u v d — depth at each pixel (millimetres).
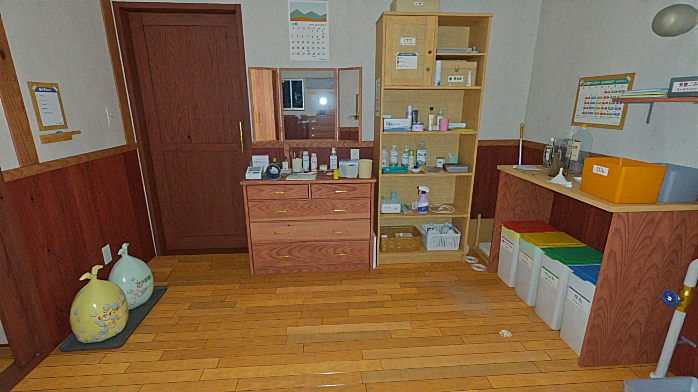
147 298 2202
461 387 1569
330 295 2317
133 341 1871
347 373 1650
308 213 2463
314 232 2509
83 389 1558
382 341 1871
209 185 2889
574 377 1627
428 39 2280
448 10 2546
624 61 1884
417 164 2780
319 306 2192
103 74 2282
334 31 2527
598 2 2052
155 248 2892
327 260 2582
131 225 2562
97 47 2227
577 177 1899
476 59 2466
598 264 1846
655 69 1710
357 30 2537
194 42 2571
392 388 1564
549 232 2300
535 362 1721
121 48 2442
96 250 2164
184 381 1603
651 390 1498
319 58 2563
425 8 2249
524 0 2566
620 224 1471
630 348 1675
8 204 1561
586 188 1656
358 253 2585
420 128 2482
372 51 2587
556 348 1818
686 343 1582
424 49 2302
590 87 2117
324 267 2625
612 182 1495
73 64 2008
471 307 2182
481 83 2397
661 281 1574
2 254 1587
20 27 1659
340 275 2585
